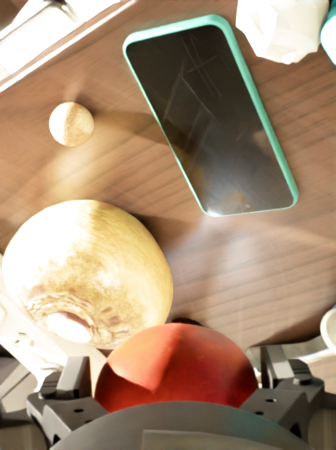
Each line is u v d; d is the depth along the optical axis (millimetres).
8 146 710
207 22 571
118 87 639
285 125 619
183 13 583
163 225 719
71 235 653
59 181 720
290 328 757
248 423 167
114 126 664
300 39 527
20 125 691
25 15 738
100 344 693
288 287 725
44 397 257
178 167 673
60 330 681
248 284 736
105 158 688
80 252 647
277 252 702
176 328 295
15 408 1282
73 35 631
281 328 761
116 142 674
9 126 695
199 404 172
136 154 676
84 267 646
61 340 822
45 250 655
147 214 716
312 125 612
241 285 739
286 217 675
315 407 247
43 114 677
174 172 677
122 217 672
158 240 732
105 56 624
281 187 644
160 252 679
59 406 235
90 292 648
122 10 595
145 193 701
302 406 235
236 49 581
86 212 668
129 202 713
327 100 595
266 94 606
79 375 279
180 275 753
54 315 665
